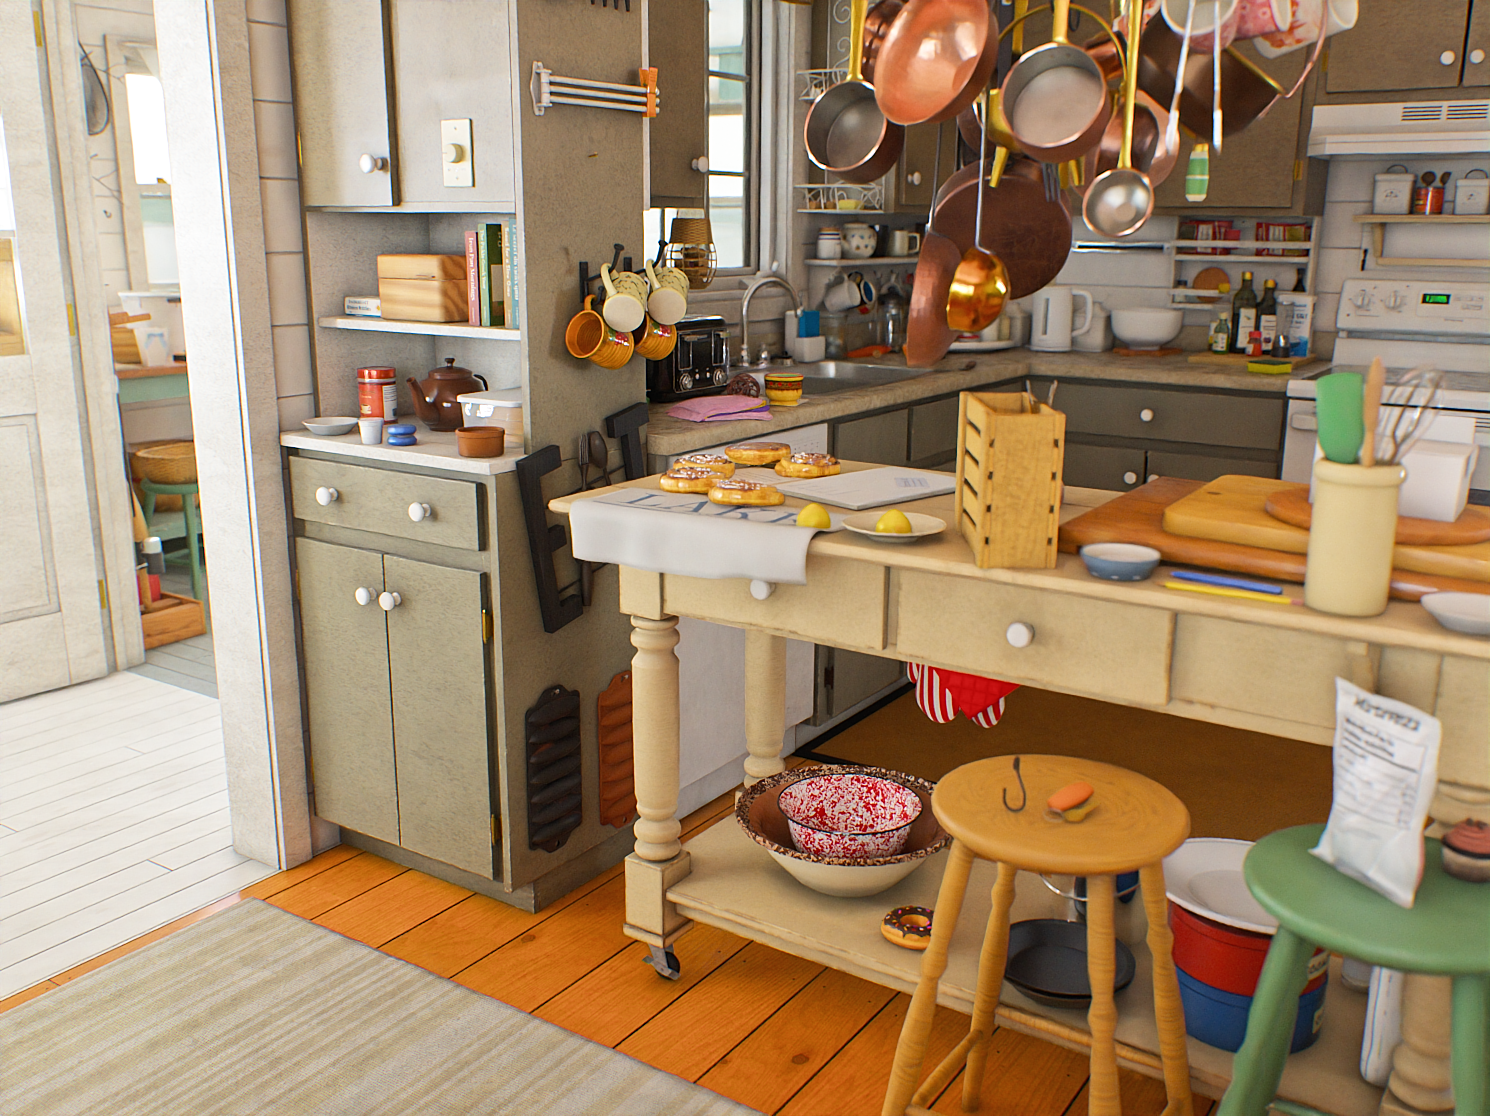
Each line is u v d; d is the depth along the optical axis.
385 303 2.640
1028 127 1.711
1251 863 1.554
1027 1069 2.199
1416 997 1.696
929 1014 1.741
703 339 3.253
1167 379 3.992
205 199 2.542
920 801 2.392
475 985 2.428
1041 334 4.523
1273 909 1.469
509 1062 2.197
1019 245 1.993
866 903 2.320
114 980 2.423
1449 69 3.737
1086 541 1.796
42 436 3.763
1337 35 3.871
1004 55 1.935
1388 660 1.633
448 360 2.712
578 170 2.453
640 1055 2.228
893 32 1.775
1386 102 3.854
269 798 2.817
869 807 2.492
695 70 3.134
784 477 2.342
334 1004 2.355
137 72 5.459
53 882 2.790
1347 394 1.537
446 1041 2.251
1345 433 1.537
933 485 2.232
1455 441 1.796
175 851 2.930
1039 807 1.701
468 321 2.631
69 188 3.749
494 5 2.294
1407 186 4.033
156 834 3.010
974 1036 1.997
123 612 4.077
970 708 2.422
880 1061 2.217
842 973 2.476
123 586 4.065
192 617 4.411
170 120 2.551
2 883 2.784
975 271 1.773
